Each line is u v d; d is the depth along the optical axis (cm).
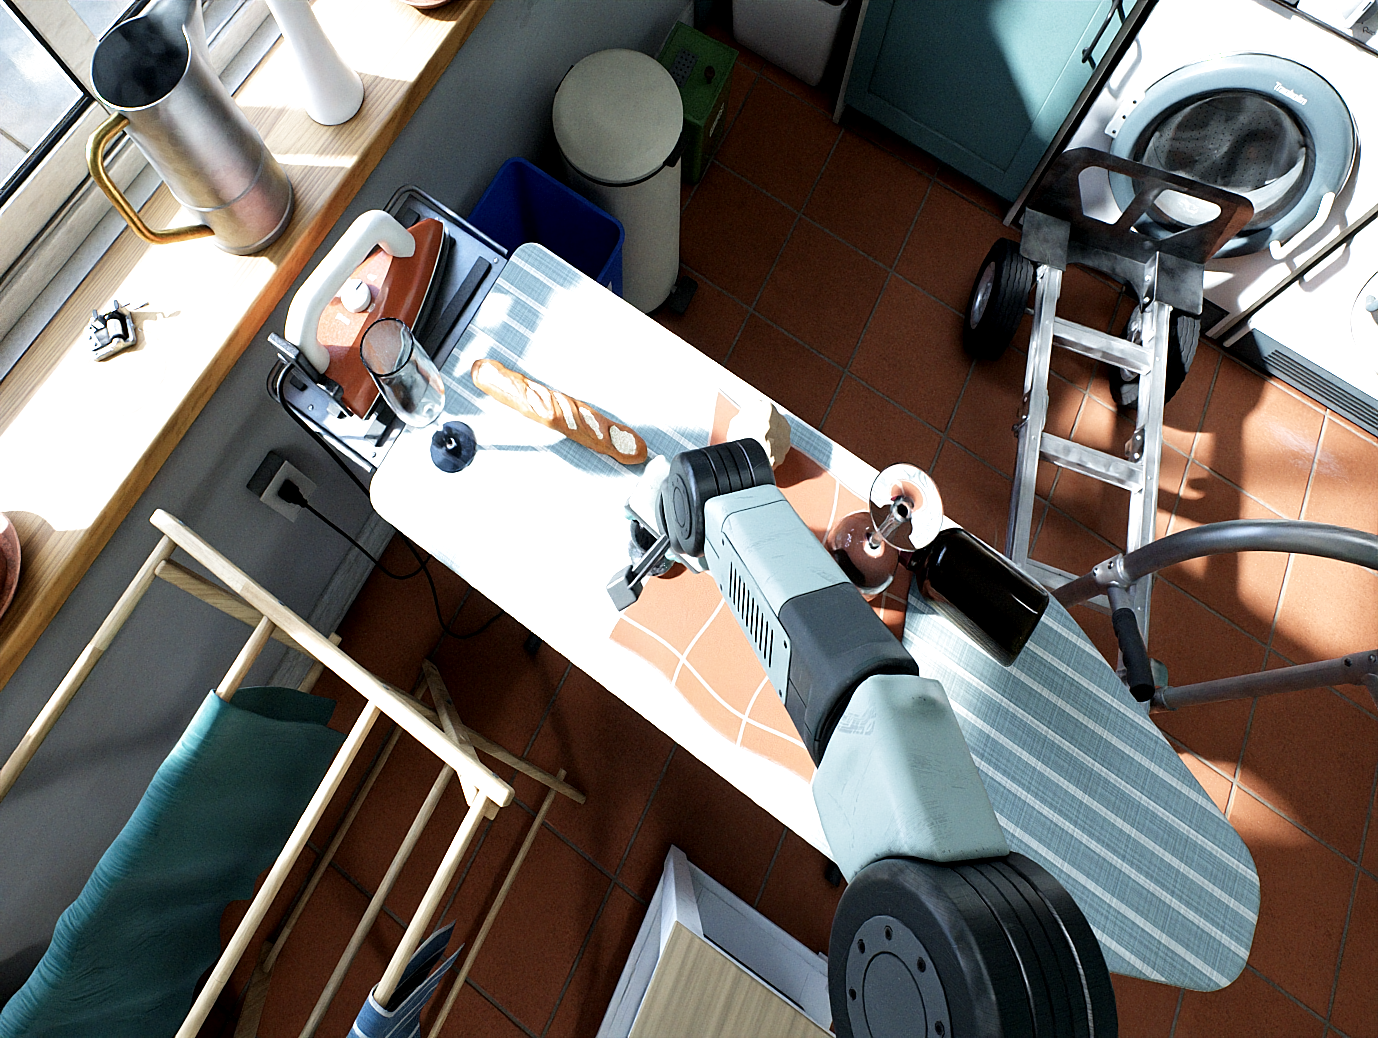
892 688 36.3
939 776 34.5
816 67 207.3
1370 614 176.8
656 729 165.1
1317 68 136.7
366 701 165.0
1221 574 178.4
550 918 154.4
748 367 189.6
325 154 90.1
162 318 83.6
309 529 146.1
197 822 78.2
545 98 159.8
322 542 152.2
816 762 39.8
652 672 81.2
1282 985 154.9
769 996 72.2
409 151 126.8
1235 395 191.4
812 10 193.0
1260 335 184.8
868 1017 31.3
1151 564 93.1
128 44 72.3
